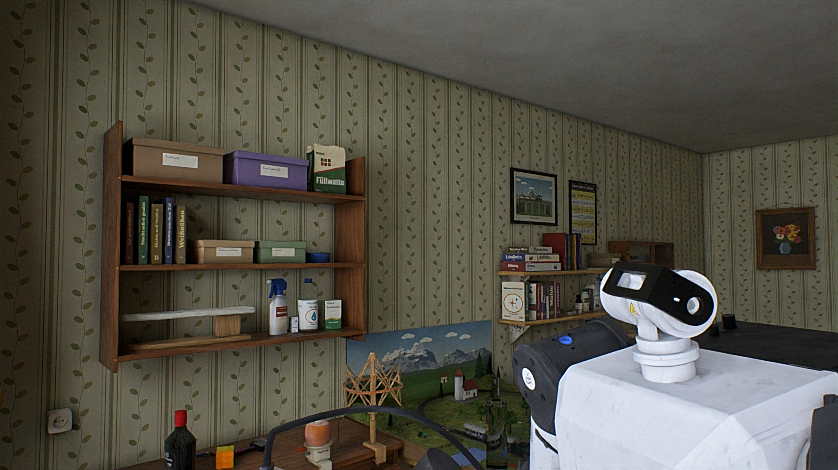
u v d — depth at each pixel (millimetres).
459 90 2965
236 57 2146
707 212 4987
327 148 2211
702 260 4972
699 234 4947
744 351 573
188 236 2005
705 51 2535
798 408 445
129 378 1863
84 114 1801
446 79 2902
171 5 1993
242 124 2153
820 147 4339
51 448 1715
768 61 2670
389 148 2634
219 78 2099
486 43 2428
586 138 3776
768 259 4586
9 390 1651
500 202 3159
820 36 2374
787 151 4512
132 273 1879
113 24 1866
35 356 1695
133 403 1869
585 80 2938
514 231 3234
